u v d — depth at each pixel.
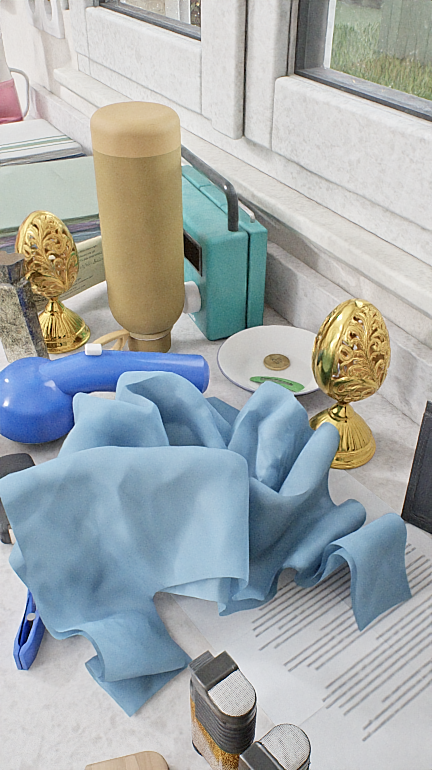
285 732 0.282
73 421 0.531
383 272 0.524
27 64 1.279
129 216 0.532
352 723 0.358
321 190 0.609
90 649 0.392
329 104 0.539
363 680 0.377
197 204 0.648
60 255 0.637
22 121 1.097
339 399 0.485
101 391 0.524
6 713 0.362
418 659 0.387
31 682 0.376
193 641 0.396
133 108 0.520
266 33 0.582
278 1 0.559
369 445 0.518
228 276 0.613
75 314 0.651
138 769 0.331
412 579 0.432
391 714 0.362
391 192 0.507
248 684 0.299
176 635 0.399
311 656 0.389
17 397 0.498
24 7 1.194
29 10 1.147
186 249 0.635
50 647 0.393
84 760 0.342
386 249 0.546
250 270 0.620
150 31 0.773
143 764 0.333
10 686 0.374
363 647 0.393
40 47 1.182
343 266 0.614
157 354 0.529
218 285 0.614
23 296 0.560
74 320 0.644
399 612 0.412
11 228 0.756
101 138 0.504
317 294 0.625
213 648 0.393
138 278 0.564
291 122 0.589
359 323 0.452
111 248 0.558
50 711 0.363
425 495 0.445
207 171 0.615
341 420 0.510
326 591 0.424
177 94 0.756
